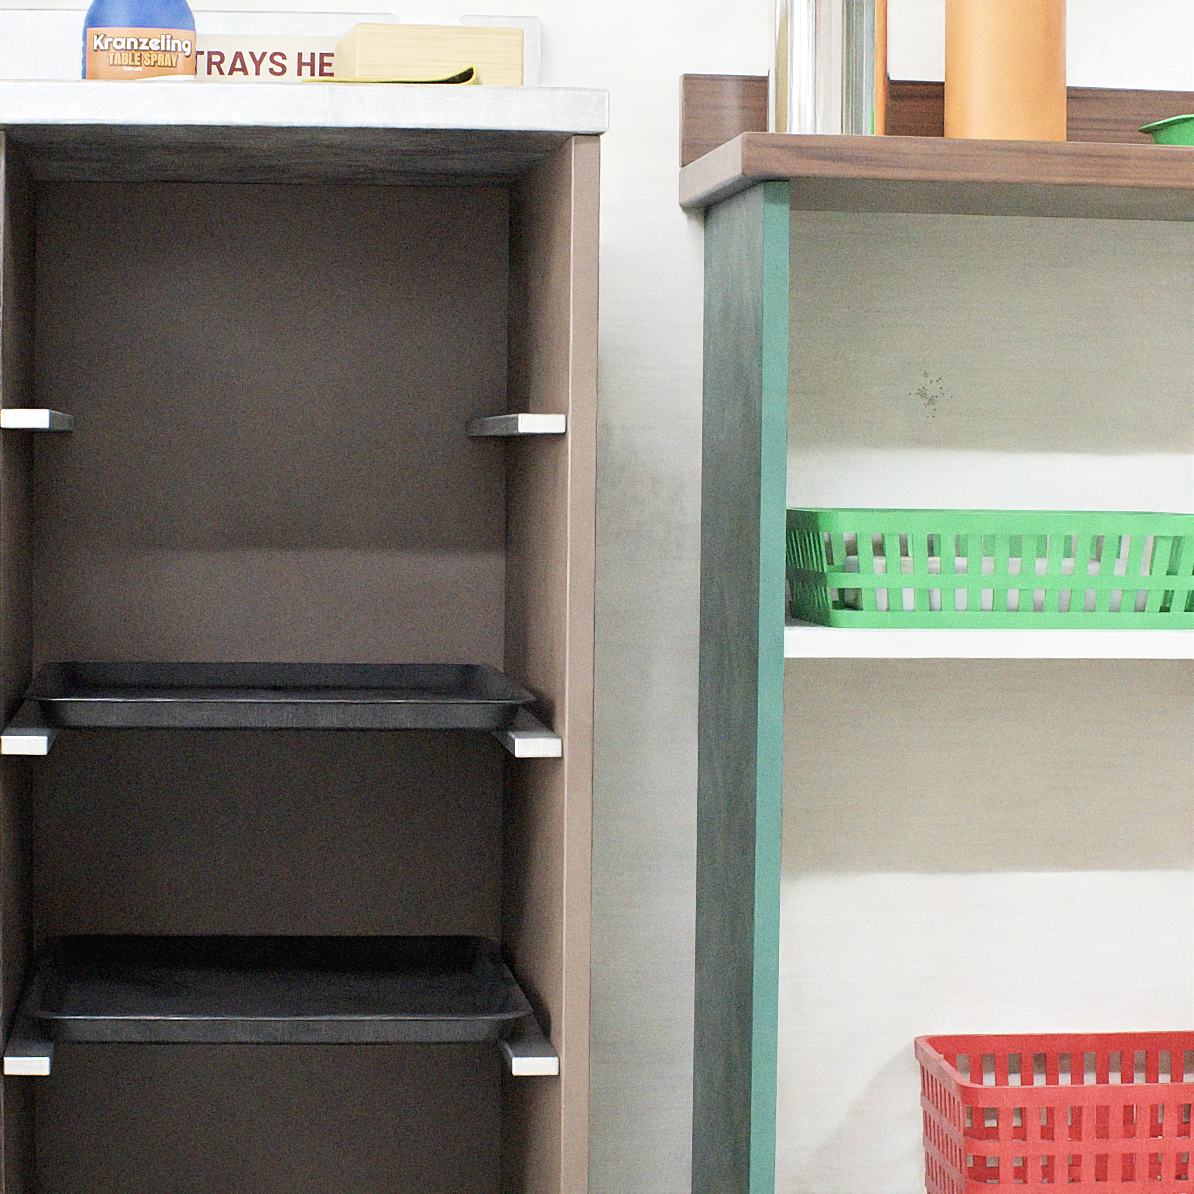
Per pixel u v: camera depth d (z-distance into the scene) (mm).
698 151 2476
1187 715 2559
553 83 2481
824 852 2530
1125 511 2504
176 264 2434
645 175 2492
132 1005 2222
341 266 2449
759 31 2498
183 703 2075
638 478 2501
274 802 2459
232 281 2440
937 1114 2432
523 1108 2310
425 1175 2484
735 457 2343
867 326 2517
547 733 2103
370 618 2462
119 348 2432
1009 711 2542
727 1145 2353
